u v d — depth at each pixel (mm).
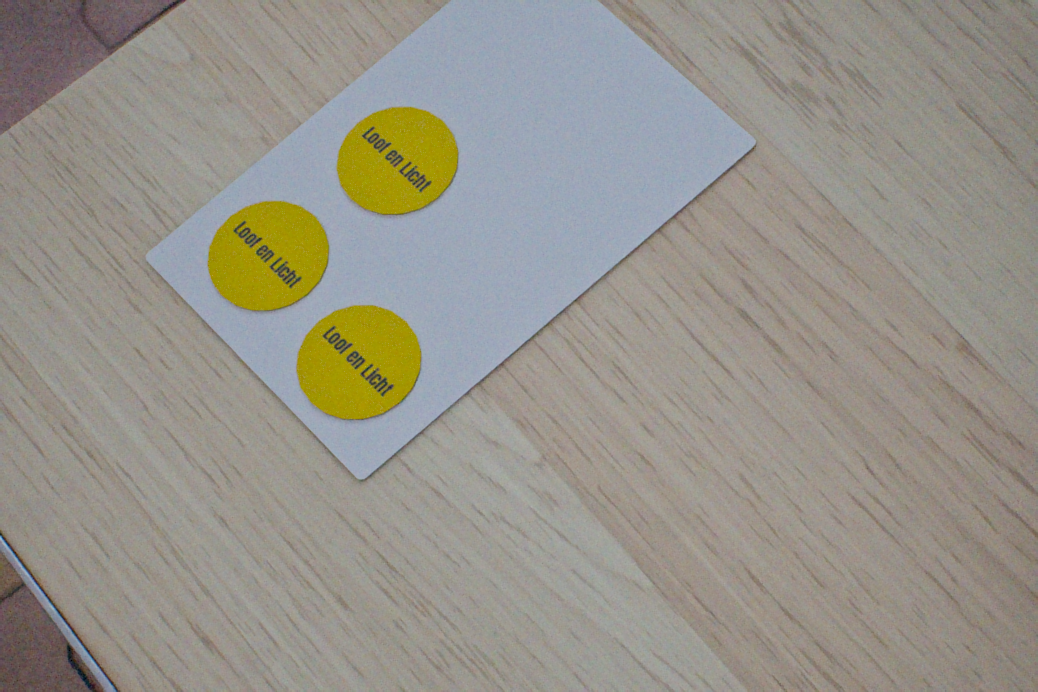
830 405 696
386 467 711
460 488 705
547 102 742
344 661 693
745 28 741
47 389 737
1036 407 686
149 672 701
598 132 736
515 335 718
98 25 1836
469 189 737
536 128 740
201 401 728
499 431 709
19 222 759
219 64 766
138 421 729
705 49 741
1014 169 712
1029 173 711
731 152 727
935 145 718
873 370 698
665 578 686
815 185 720
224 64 766
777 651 674
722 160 727
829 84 731
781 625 677
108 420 731
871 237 712
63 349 741
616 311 716
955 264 705
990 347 694
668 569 687
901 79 727
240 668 697
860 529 682
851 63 732
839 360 700
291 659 696
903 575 676
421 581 698
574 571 691
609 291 719
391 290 729
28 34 1843
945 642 668
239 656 699
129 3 1838
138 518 718
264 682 695
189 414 727
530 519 699
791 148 725
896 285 705
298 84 760
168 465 722
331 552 705
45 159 765
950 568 674
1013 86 721
